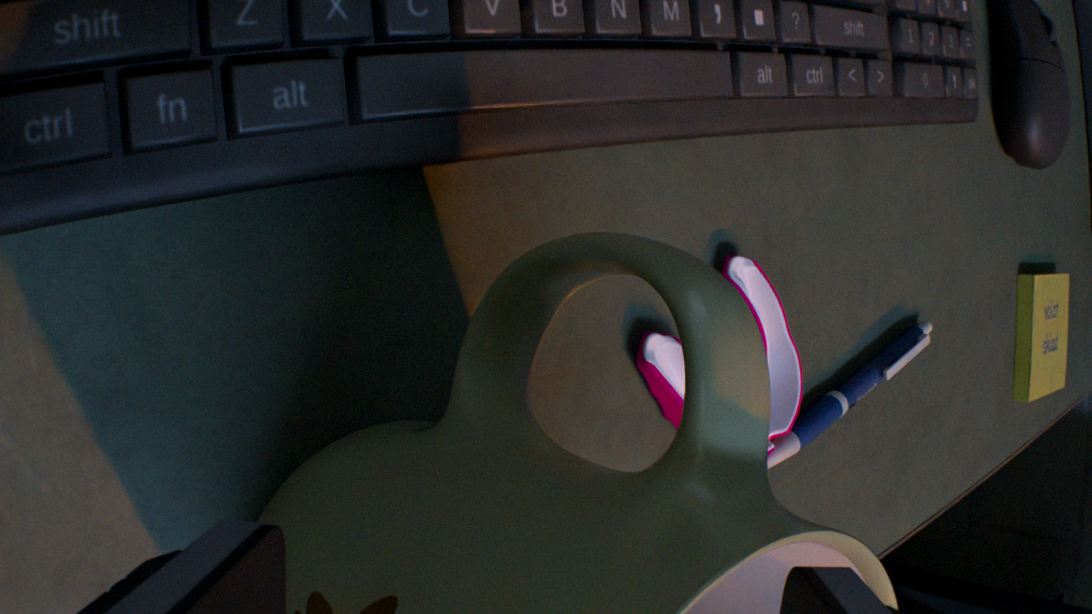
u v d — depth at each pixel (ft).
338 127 0.645
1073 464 4.543
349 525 0.577
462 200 0.769
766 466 0.498
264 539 0.305
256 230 0.657
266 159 0.614
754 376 0.492
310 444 0.696
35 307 0.555
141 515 0.611
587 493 0.508
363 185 0.710
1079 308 1.827
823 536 0.448
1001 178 1.474
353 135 0.654
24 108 0.483
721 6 0.859
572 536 0.465
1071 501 4.572
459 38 0.694
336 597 0.535
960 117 1.264
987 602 4.111
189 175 0.579
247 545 0.293
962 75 1.230
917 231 1.263
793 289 1.067
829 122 1.029
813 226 1.087
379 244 0.723
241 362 0.657
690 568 0.405
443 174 0.756
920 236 1.270
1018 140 1.406
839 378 1.145
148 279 0.607
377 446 0.668
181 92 0.549
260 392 0.668
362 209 0.712
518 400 0.676
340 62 0.639
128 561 0.605
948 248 1.334
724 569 0.398
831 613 0.269
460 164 0.765
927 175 1.278
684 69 0.835
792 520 0.458
